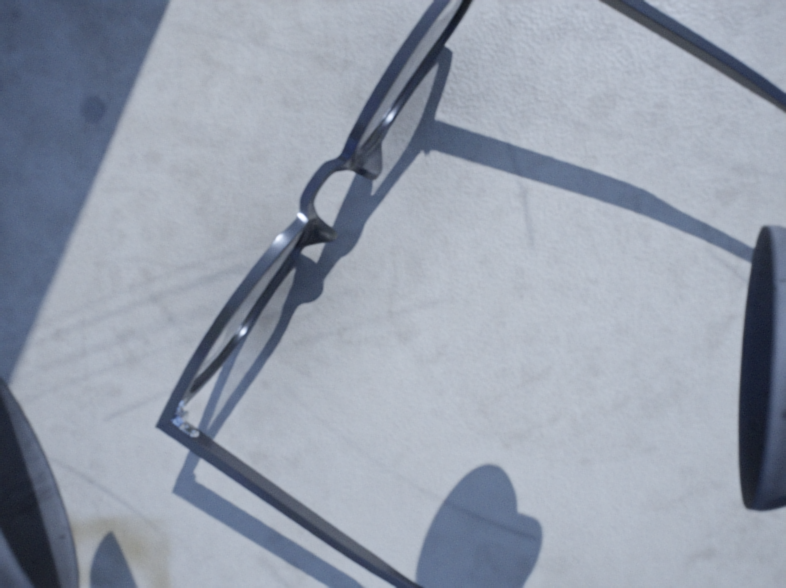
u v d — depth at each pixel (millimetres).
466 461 196
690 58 178
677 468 190
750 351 106
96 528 210
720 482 190
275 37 187
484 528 198
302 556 204
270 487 161
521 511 196
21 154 198
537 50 181
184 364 201
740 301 183
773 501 78
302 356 197
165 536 208
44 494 109
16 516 104
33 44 194
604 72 180
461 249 189
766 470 74
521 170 185
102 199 198
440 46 179
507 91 183
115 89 193
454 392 194
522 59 182
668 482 191
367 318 194
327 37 186
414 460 198
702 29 176
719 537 191
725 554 192
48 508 109
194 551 208
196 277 198
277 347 198
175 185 195
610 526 194
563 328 189
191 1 189
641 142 181
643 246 184
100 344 203
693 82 178
